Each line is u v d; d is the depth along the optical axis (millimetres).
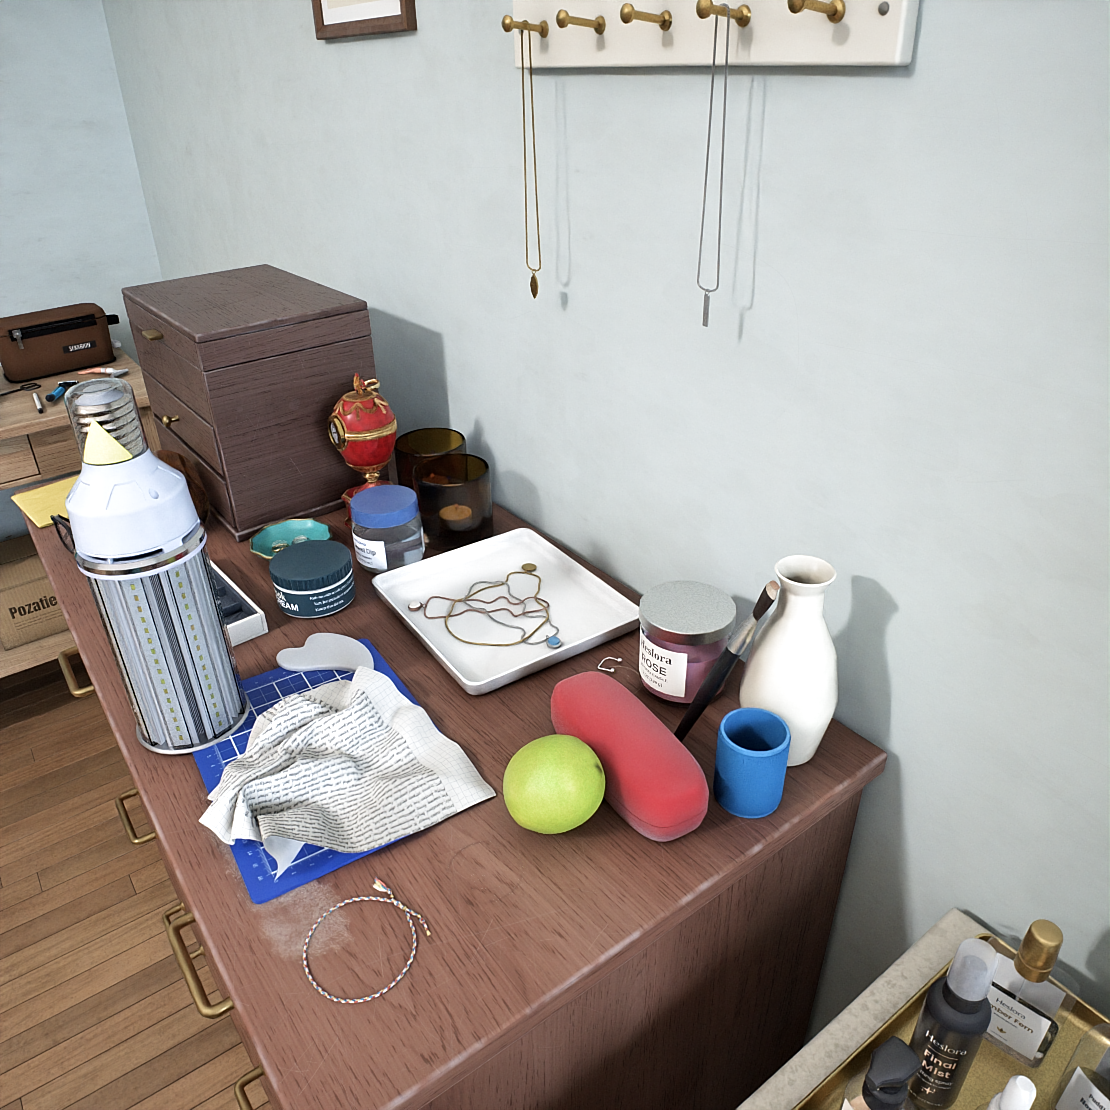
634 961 573
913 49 491
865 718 691
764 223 618
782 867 661
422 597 863
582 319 825
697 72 622
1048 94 441
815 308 606
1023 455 517
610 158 724
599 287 789
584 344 835
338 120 1102
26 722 2009
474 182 898
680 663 689
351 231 1173
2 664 1845
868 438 605
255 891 557
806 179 578
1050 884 595
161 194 1910
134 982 1422
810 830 666
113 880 1608
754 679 625
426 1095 456
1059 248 463
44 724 2002
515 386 959
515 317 916
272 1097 967
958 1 462
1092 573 505
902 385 570
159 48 1607
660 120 665
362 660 764
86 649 802
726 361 692
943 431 556
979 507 552
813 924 755
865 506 626
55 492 1097
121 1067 1294
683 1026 669
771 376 659
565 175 777
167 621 636
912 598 617
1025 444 514
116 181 1995
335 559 846
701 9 534
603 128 719
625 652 783
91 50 1862
